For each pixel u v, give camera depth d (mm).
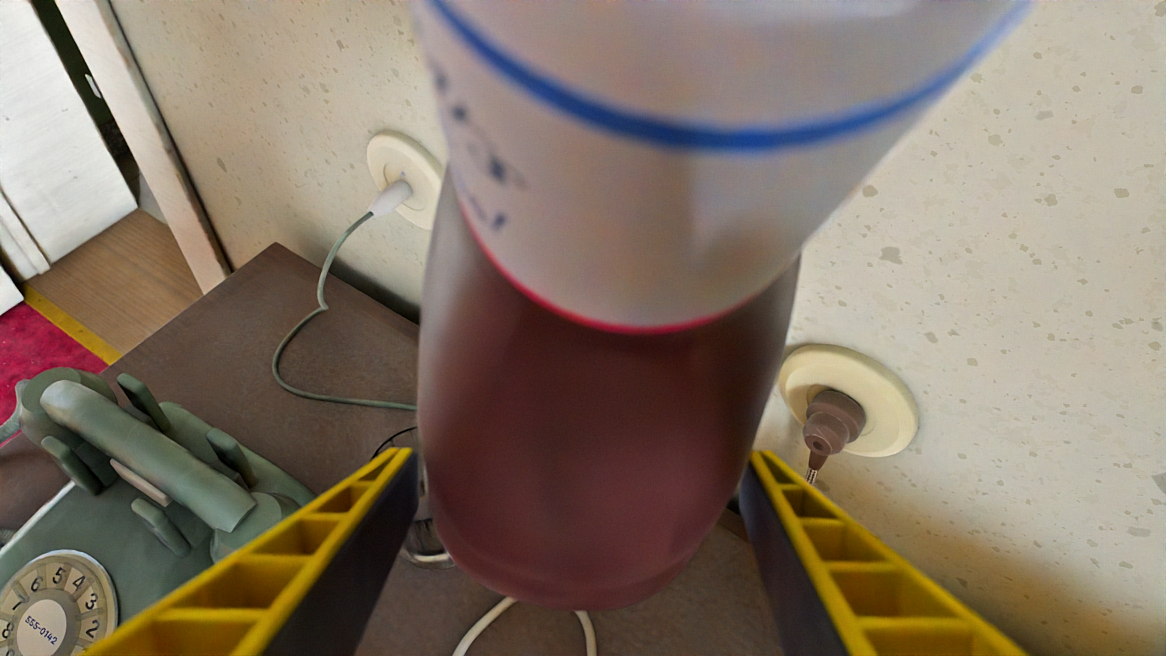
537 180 59
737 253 67
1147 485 417
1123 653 503
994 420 448
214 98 751
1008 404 436
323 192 740
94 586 521
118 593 518
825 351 482
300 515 120
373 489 130
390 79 577
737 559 601
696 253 65
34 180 1813
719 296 81
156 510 489
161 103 825
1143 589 462
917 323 438
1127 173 329
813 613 96
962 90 347
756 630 569
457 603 584
